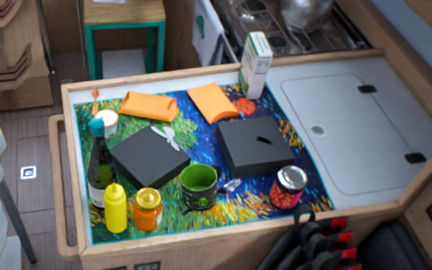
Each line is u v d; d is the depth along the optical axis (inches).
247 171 44.61
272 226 41.83
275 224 41.91
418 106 52.14
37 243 82.30
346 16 70.89
